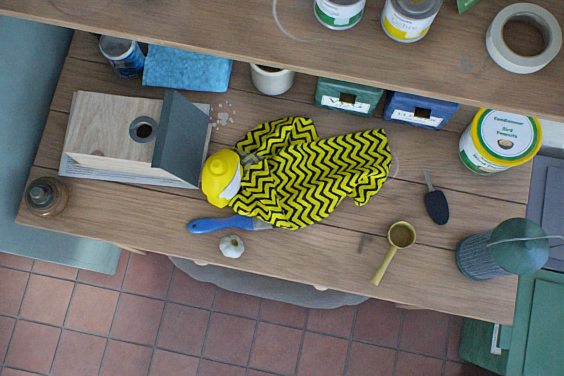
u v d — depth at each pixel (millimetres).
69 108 1231
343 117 1230
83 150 1085
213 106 1234
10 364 1945
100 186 1196
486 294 1153
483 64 849
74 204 1188
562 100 837
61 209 1153
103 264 1866
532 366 1454
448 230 1180
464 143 1165
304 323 1978
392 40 856
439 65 848
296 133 1219
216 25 860
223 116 1229
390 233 1175
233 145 1217
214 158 1033
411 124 1216
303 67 847
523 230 953
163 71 1231
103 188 1195
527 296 1495
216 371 1944
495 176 1204
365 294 1152
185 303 1992
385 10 827
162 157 1051
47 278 2005
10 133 1135
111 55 1140
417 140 1220
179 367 1945
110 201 1189
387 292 1153
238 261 1165
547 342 1466
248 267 1162
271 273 1160
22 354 1952
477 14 865
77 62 1253
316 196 1174
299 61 848
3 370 1943
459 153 1208
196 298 1993
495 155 1090
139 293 1999
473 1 862
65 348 1957
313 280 1157
